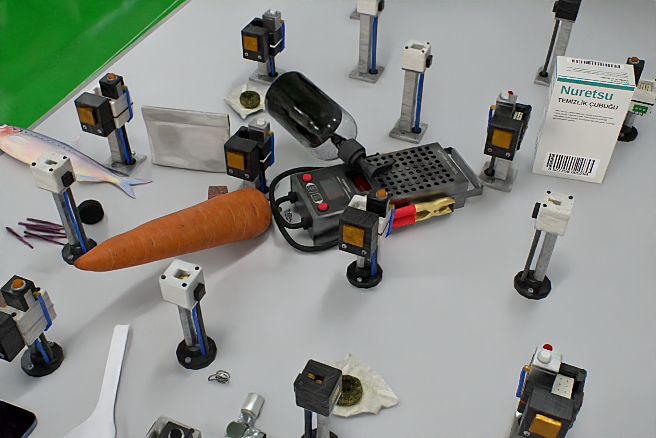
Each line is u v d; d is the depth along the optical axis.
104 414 0.673
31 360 0.713
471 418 0.679
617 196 0.913
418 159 0.916
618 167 0.955
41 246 0.843
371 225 0.704
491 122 0.832
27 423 0.663
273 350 0.735
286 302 0.782
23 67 2.775
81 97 0.856
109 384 0.695
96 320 0.763
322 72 1.124
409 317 0.768
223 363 0.723
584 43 1.194
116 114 0.873
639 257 0.834
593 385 0.706
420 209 0.847
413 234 0.860
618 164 0.960
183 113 0.888
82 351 0.733
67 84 2.689
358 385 0.687
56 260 0.826
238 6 1.284
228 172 0.857
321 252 0.838
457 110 1.050
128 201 0.901
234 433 0.646
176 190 0.917
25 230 0.849
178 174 0.940
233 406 0.687
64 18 3.064
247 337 0.747
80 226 0.801
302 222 0.835
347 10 1.275
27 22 3.037
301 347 0.738
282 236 0.857
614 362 0.726
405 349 0.737
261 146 0.840
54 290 0.793
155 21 3.049
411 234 0.860
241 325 0.759
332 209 0.826
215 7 1.281
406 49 0.909
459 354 0.733
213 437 0.663
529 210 0.892
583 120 0.873
